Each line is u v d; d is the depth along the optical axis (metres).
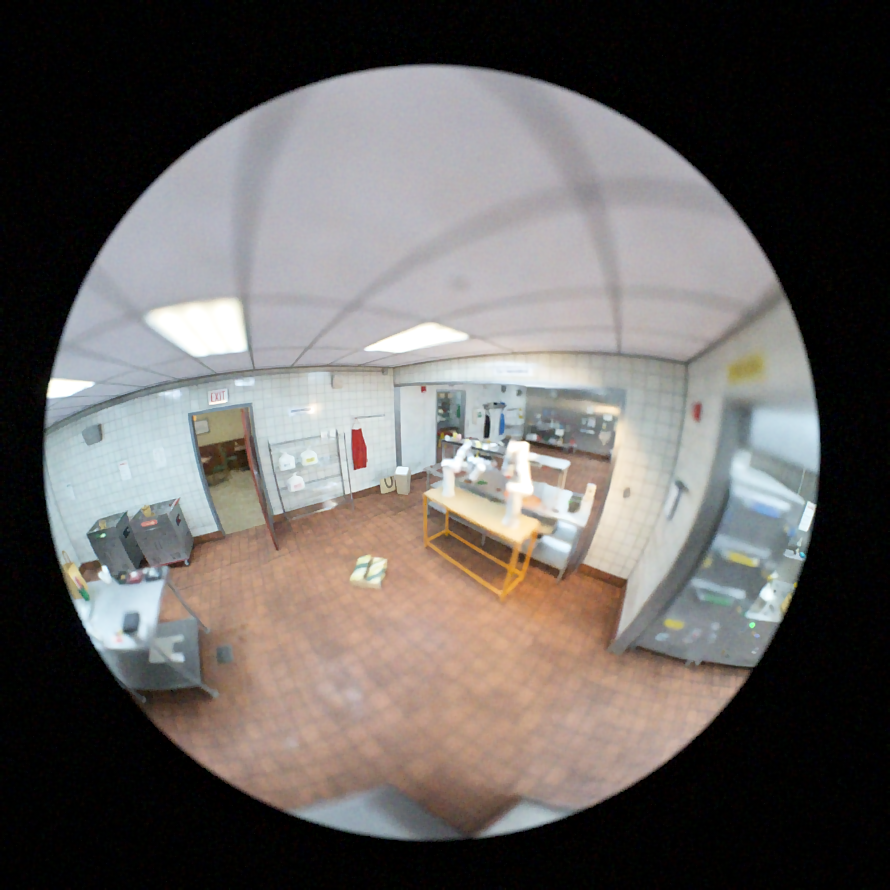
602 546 1.933
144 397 1.263
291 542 2.734
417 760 0.467
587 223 0.286
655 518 1.453
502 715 0.789
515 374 2.443
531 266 0.603
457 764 0.429
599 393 6.506
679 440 1.213
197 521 2.127
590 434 7.076
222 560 2.010
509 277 0.722
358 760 0.409
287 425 3.076
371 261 0.617
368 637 1.524
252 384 2.538
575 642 1.280
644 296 0.515
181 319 0.523
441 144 0.137
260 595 1.706
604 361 1.657
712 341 0.481
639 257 0.315
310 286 0.726
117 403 0.863
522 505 2.259
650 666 0.676
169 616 0.818
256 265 0.444
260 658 1.008
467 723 0.762
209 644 0.861
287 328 1.216
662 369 1.224
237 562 2.075
